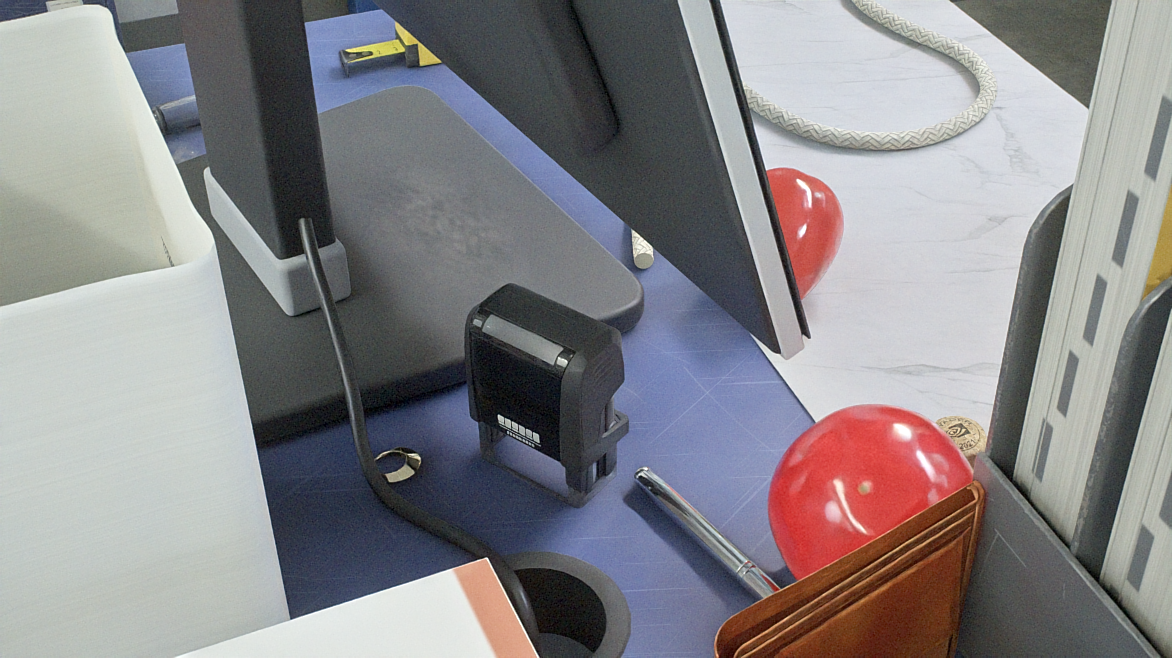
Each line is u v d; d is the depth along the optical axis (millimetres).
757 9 950
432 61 901
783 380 668
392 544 594
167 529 425
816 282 693
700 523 586
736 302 548
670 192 538
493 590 393
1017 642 500
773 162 808
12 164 513
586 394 572
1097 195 422
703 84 457
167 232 497
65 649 434
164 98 878
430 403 660
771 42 915
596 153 590
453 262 716
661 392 663
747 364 677
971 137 824
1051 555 467
